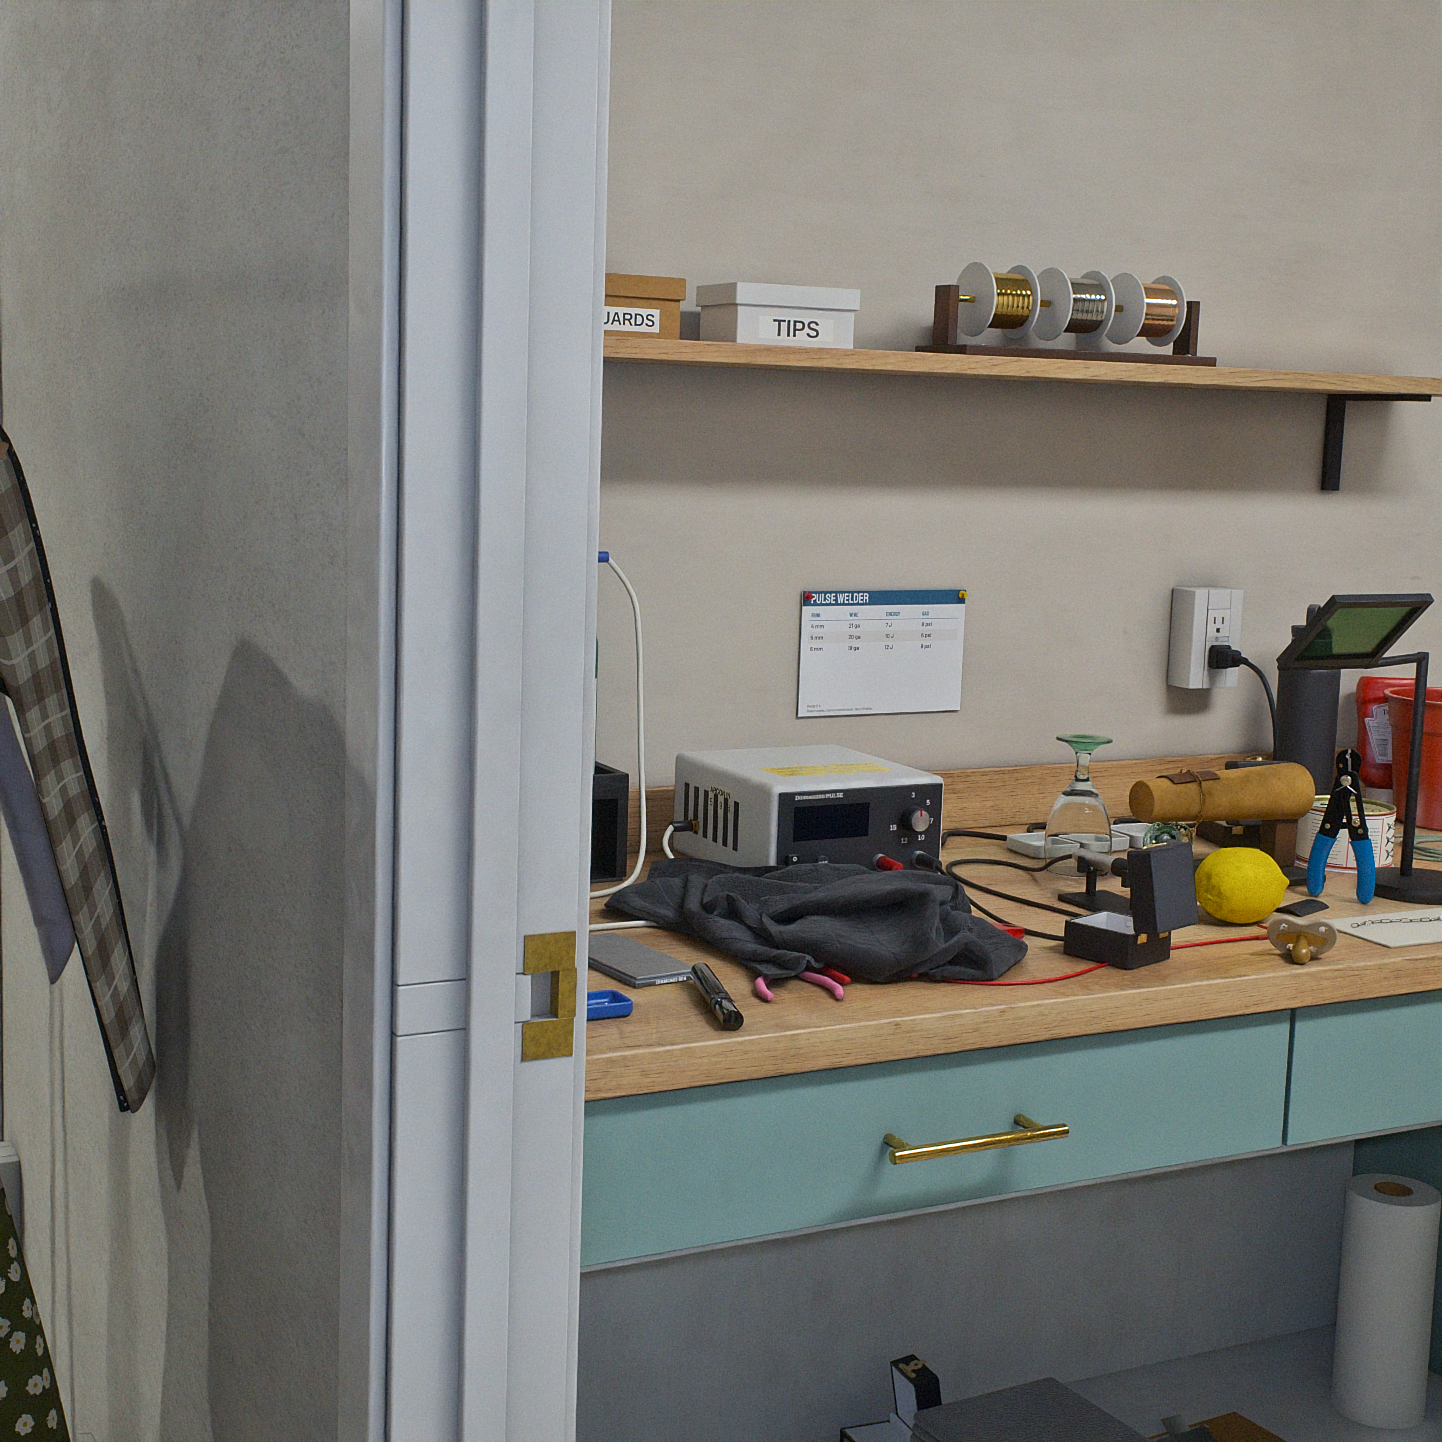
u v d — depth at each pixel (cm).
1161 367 230.0
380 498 125.2
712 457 224.9
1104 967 184.9
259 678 154.3
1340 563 268.6
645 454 221.2
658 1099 159.2
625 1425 235.5
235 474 158.1
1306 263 259.1
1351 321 263.8
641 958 179.4
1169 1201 268.8
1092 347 246.0
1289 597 265.5
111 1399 212.0
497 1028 131.5
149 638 185.7
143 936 192.1
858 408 232.5
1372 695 266.0
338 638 137.0
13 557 165.2
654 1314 235.3
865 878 190.2
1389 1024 194.2
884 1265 249.2
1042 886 216.4
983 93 234.3
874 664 237.6
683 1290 236.6
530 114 124.2
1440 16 263.4
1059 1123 177.7
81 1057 220.6
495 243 124.3
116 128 189.5
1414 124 264.0
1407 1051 195.8
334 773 138.8
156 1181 190.7
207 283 163.3
